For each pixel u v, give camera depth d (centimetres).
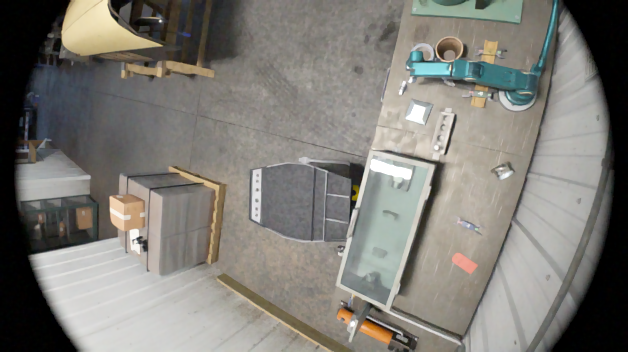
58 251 261.9
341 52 230.8
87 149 523.1
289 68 258.1
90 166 517.0
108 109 460.7
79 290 222.4
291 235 177.8
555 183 73.8
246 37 283.7
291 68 256.9
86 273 249.5
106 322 199.8
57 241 479.5
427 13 115.5
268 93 271.9
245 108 288.2
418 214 107.1
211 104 314.7
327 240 163.5
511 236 110.4
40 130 791.6
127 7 423.1
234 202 302.9
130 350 182.1
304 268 260.1
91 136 508.6
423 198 105.9
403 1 202.3
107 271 264.3
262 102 276.3
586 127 62.4
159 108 370.8
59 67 638.0
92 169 511.5
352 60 226.3
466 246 114.9
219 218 308.6
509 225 116.6
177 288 269.5
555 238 66.7
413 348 126.7
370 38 217.5
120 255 298.8
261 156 280.2
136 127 406.6
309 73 247.4
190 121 335.7
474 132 111.6
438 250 120.9
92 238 535.8
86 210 490.4
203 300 264.7
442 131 113.1
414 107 121.6
